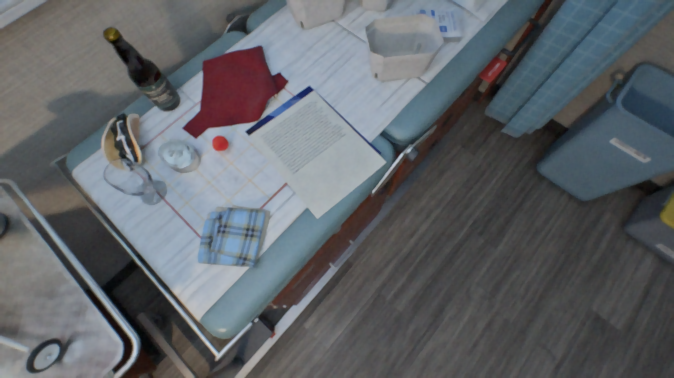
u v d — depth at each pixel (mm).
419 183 1602
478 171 1622
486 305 1393
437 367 1310
